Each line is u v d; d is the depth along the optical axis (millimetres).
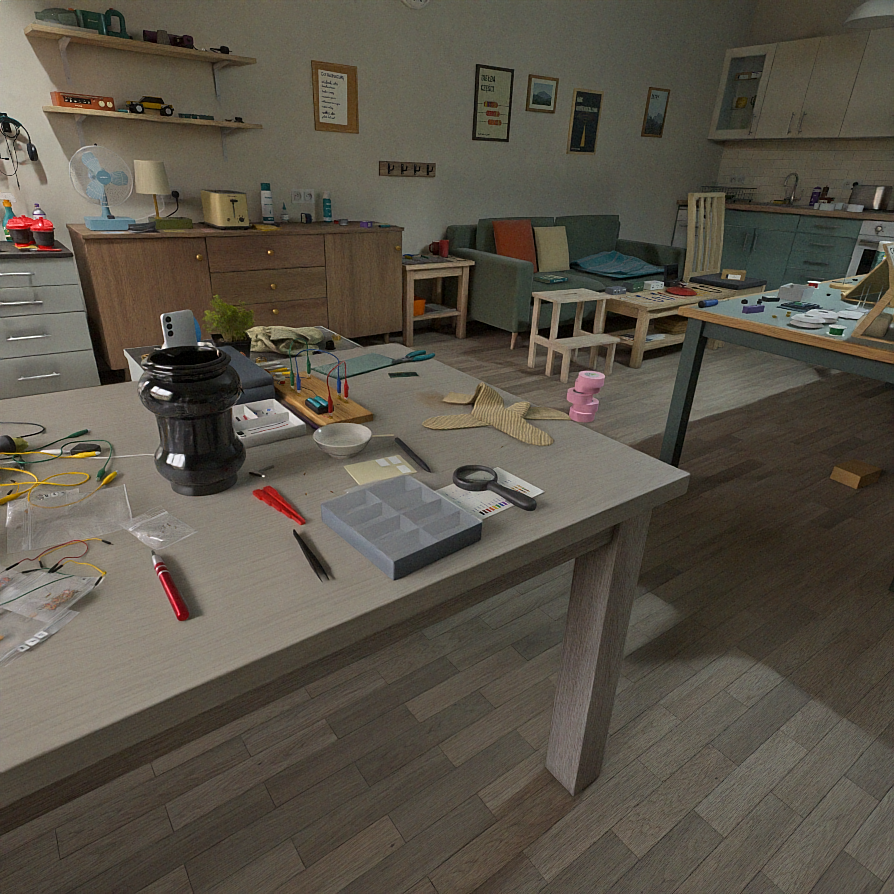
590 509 923
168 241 3183
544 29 4577
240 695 631
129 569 750
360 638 706
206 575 744
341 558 785
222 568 758
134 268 3136
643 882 1176
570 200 5330
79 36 2862
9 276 2855
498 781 1343
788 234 5475
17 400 1212
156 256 3175
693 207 4595
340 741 1416
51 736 541
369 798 1297
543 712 1512
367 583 742
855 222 5066
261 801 1284
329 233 3686
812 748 1465
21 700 574
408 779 1338
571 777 1308
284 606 699
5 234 3092
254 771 1343
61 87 3079
